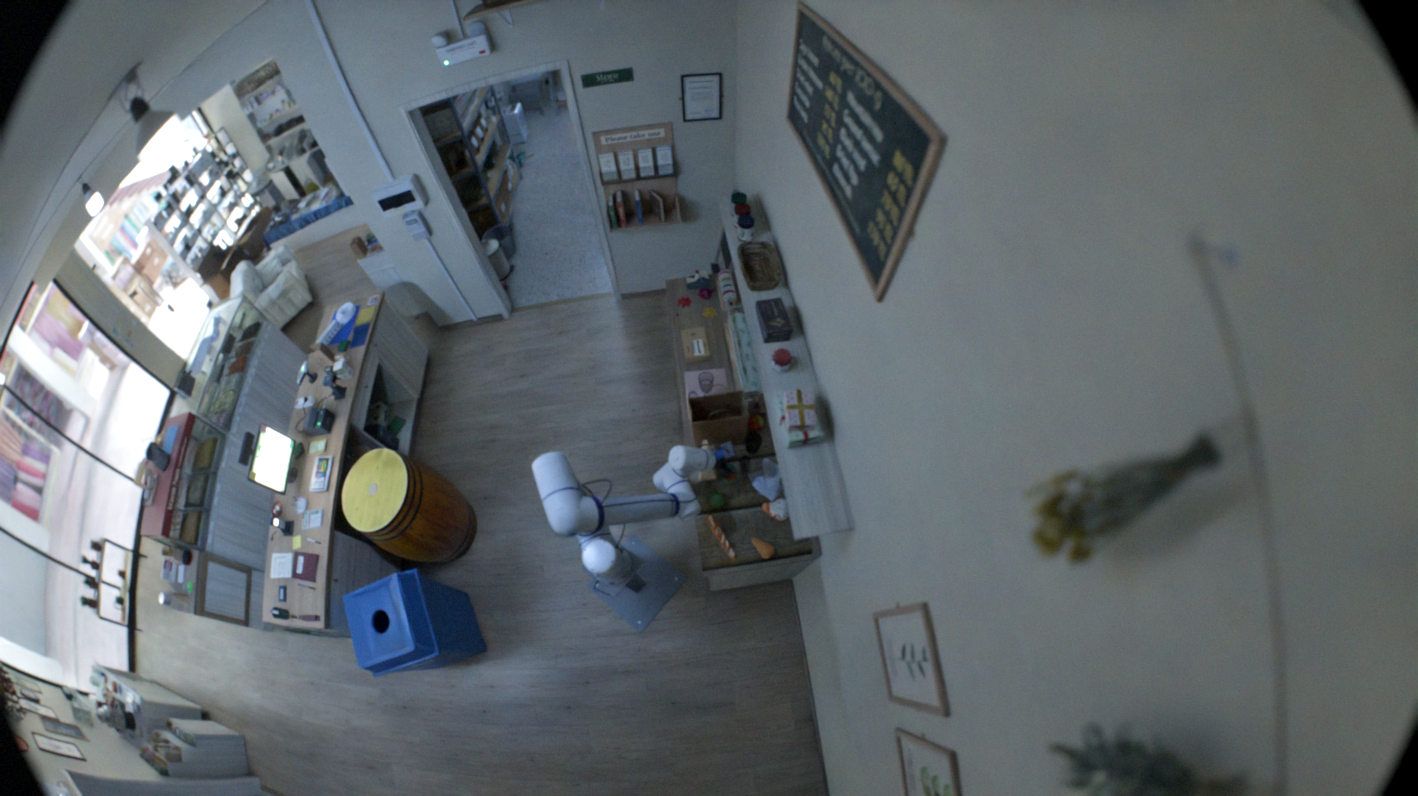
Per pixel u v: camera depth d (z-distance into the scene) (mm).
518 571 2886
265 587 1863
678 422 3387
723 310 2705
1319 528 150
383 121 1997
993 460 734
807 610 2451
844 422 1538
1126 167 343
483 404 3468
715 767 2330
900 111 794
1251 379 239
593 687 2556
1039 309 566
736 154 2713
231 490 2428
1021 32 412
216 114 3374
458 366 3639
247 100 3636
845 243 1281
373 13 1385
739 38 2005
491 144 4187
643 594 2824
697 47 2083
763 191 2180
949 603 915
